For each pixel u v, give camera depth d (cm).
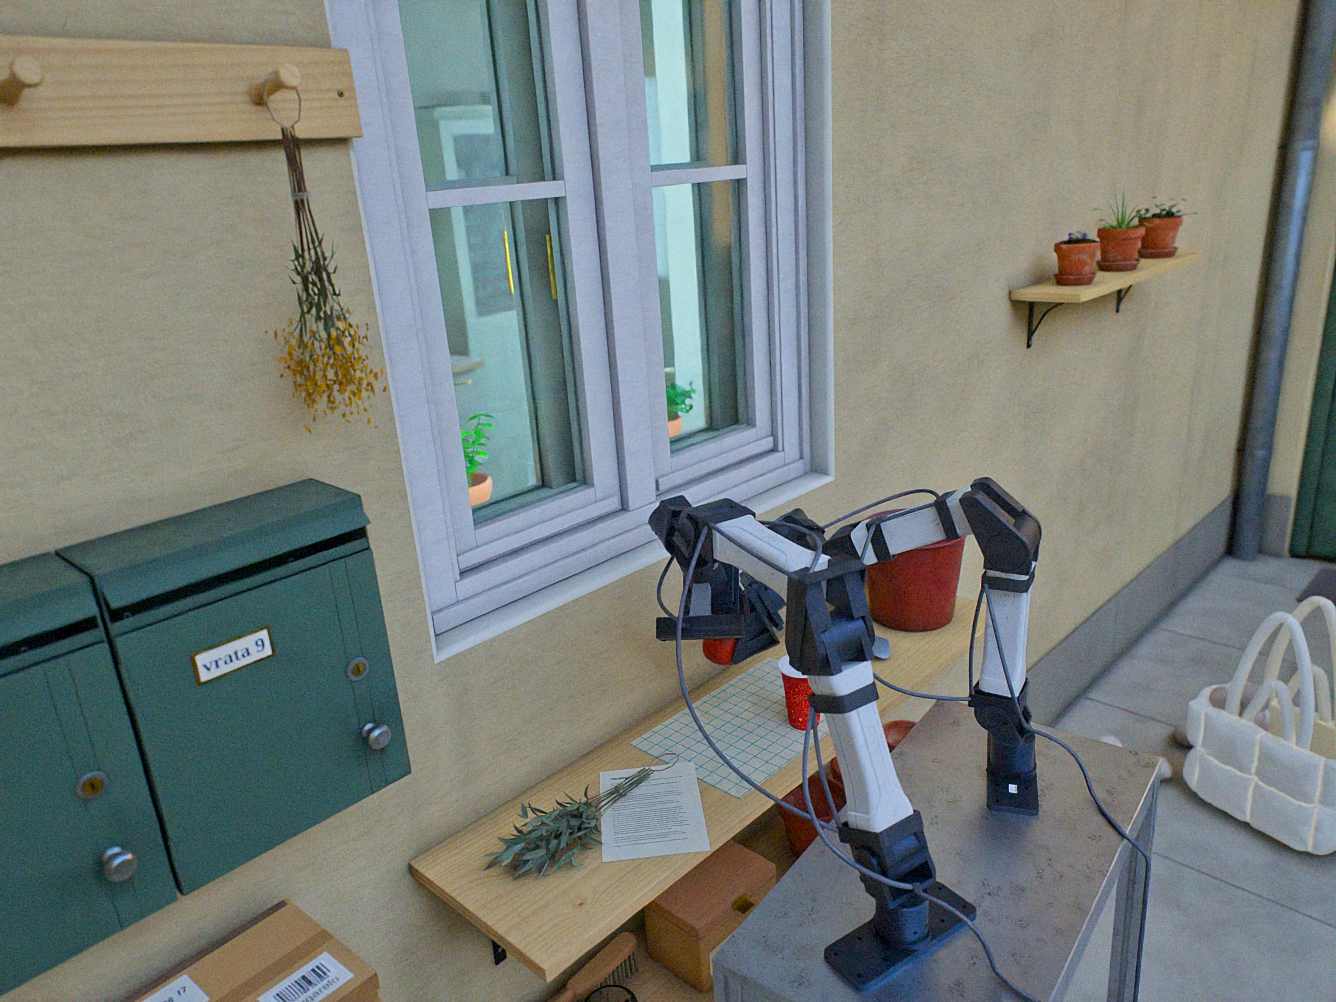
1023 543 134.3
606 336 157.6
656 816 143.5
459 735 140.5
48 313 95.1
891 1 181.7
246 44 103.4
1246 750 251.1
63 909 94.7
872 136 185.3
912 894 117.9
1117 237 249.6
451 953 147.2
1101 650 329.0
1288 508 404.7
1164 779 276.3
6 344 93.2
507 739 147.3
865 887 118.8
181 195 101.5
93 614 90.5
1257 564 407.4
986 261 225.9
